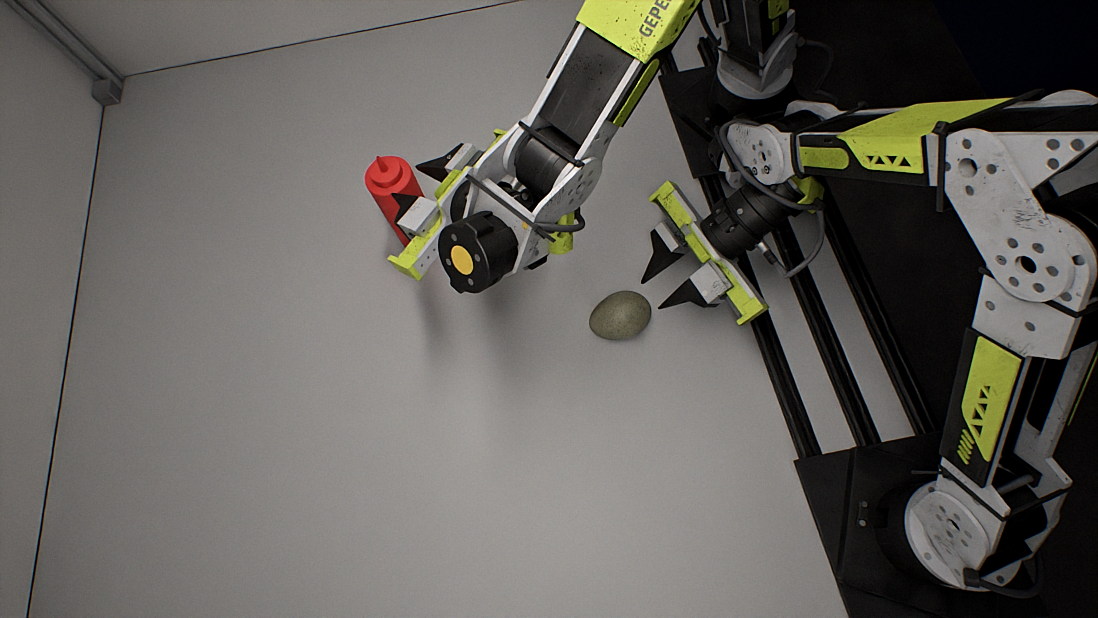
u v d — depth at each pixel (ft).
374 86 2.928
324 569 2.057
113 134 2.919
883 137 1.219
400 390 2.296
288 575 2.058
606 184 2.606
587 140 1.415
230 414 2.305
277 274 2.540
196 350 2.424
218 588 2.057
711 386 2.218
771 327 2.224
